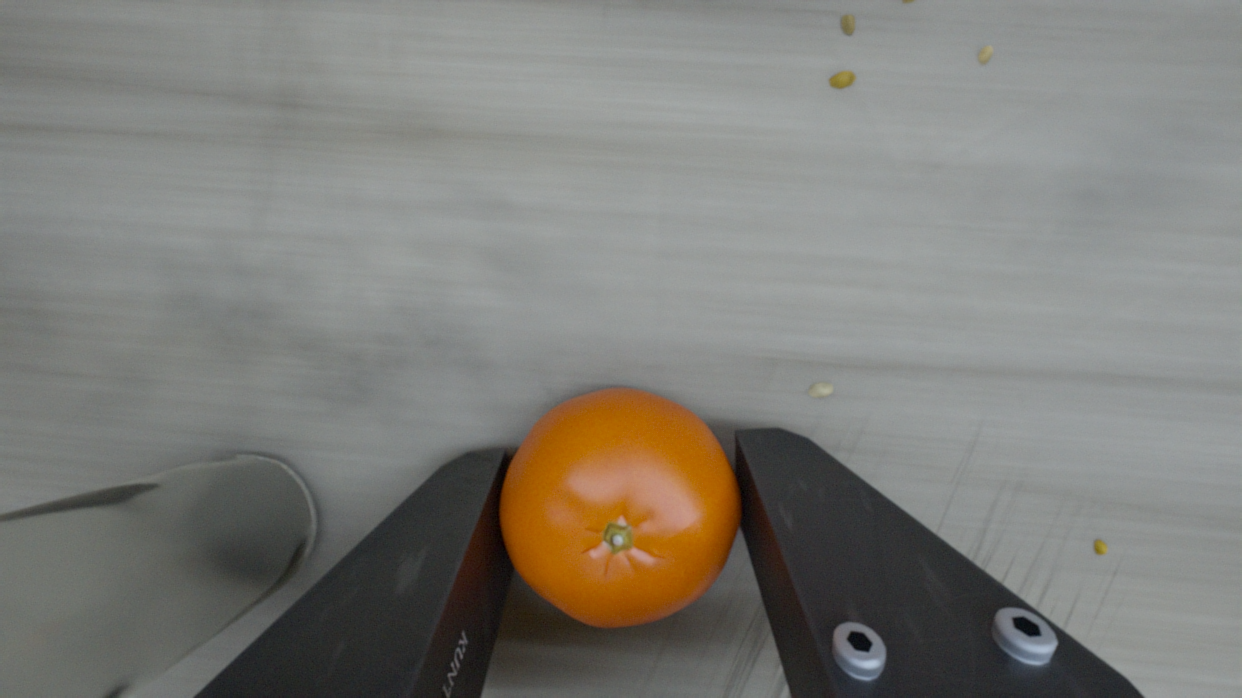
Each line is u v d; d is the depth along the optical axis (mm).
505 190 126
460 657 79
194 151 129
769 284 124
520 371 127
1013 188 121
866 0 122
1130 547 122
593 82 124
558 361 126
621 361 126
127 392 131
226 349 129
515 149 126
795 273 124
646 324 125
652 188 124
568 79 125
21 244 131
